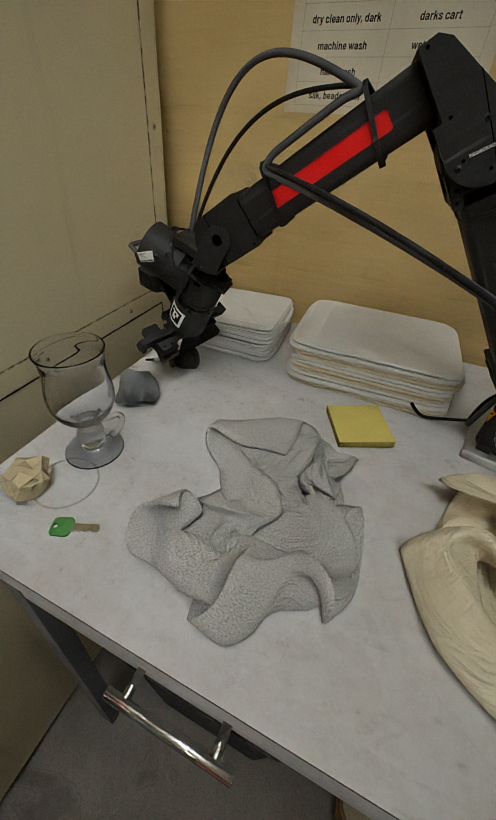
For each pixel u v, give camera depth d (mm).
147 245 449
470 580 311
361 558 358
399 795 237
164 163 730
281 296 740
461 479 405
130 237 644
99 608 318
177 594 330
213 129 443
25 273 482
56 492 412
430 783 242
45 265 506
